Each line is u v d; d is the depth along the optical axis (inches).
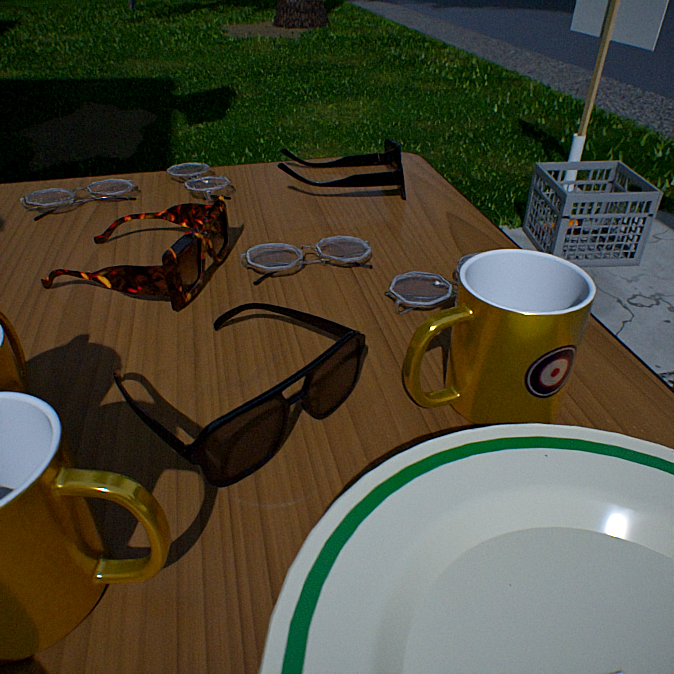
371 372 16.88
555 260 14.70
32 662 10.24
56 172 116.66
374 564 9.72
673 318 71.37
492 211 98.83
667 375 62.31
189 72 198.49
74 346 18.06
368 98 165.83
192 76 192.97
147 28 289.89
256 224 25.46
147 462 14.09
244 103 162.16
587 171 114.69
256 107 158.38
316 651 8.51
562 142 130.34
